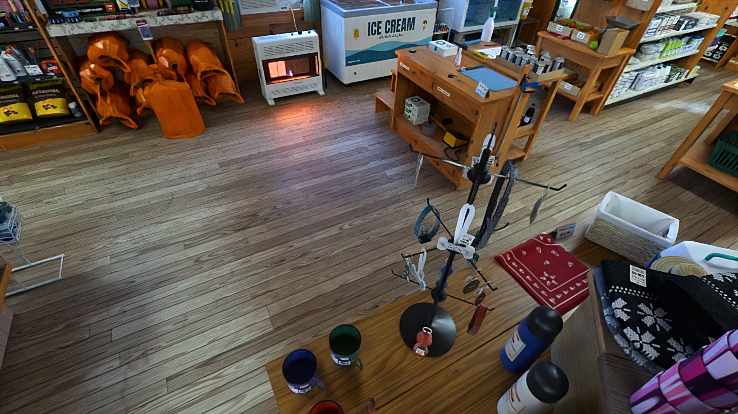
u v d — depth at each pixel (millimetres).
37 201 2540
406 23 3960
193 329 1857
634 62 3739
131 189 2675
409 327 985
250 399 1614
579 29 3540
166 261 2182
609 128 3662
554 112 3890
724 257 944
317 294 2044
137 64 3115
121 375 1671
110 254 2206
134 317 1895
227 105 3739
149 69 3179
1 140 2924
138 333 1829
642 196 2833
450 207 2651
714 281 653
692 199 2828
